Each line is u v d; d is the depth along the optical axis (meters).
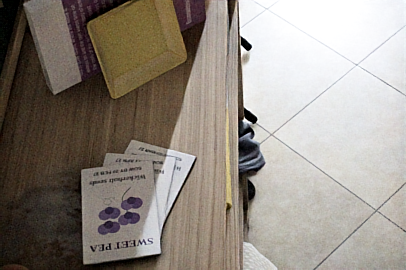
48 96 0.798
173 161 0.730
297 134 2.133
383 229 1.930
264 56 2.325
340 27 2.383
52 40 0.755
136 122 0.769
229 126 1.236
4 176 0.737
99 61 0.763
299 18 2.418
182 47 0.809
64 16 0.746
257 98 2.223
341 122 2.150
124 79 0.799
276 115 2.179
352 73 2.261
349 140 2.109
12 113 0.786
